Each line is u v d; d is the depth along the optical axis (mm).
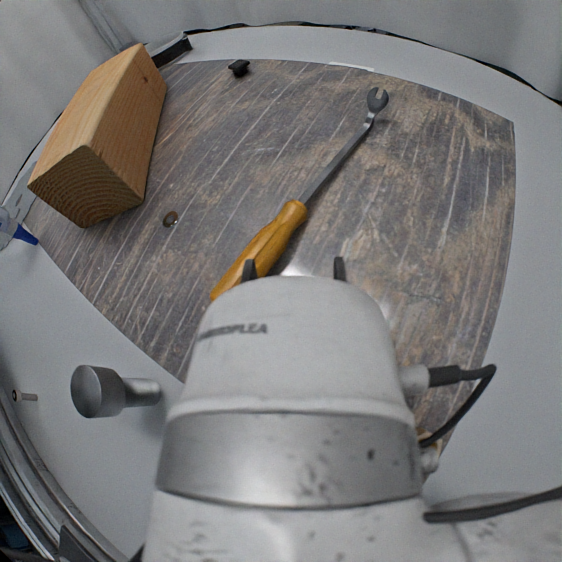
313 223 189
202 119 255
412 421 63
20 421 188
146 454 159
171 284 196
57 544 113
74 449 168
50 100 384
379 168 194
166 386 174
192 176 227
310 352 75
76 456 165
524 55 178
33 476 135
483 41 200
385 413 55
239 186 212
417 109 209
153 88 257
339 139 210
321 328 81
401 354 152
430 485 122
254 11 309
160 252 207
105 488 152
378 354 81
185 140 248
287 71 260
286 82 251
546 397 119
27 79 292
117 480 154
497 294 149
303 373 70
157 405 171
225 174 220
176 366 175
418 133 200
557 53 128
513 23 146
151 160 249
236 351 78
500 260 155
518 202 166
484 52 216
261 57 288
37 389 196
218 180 219
